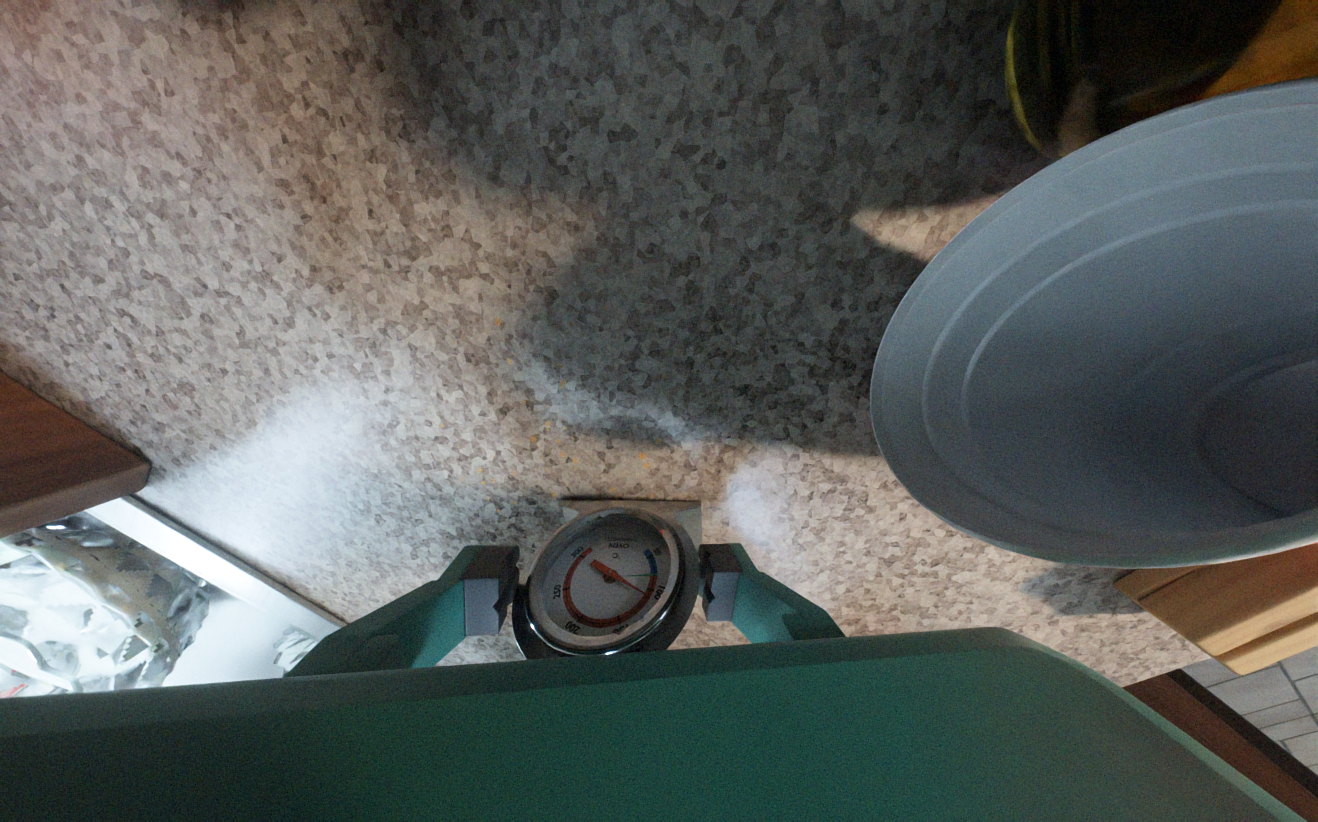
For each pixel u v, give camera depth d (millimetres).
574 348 111
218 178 101
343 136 94
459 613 81
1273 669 1276
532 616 88
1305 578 97
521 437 126
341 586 167
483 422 125
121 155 100
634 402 117
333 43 86
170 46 89
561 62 84
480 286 106
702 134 87
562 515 138
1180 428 102
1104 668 146
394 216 101
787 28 78
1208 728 809
